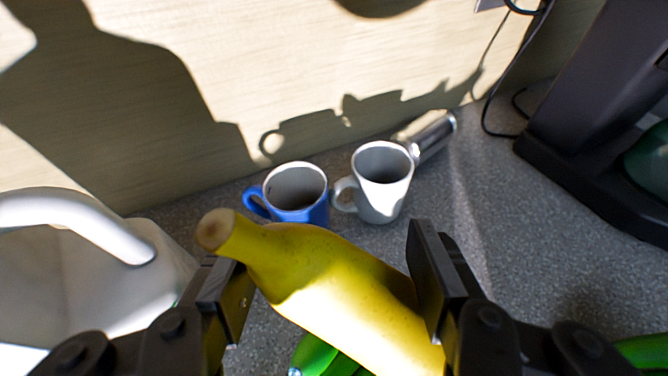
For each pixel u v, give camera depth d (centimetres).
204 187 44.2
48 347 16.0
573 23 53.3
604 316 30.9
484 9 41.4
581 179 39.1
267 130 41.3
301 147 46.8
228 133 38.9
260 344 29.9
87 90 28.3
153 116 32.9
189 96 33.0
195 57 30.3
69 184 34.6
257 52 32.7
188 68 30.8
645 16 28.2
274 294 7.8
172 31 27.8
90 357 5.6
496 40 47.9
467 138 50.4
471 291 7.6
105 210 18.5
